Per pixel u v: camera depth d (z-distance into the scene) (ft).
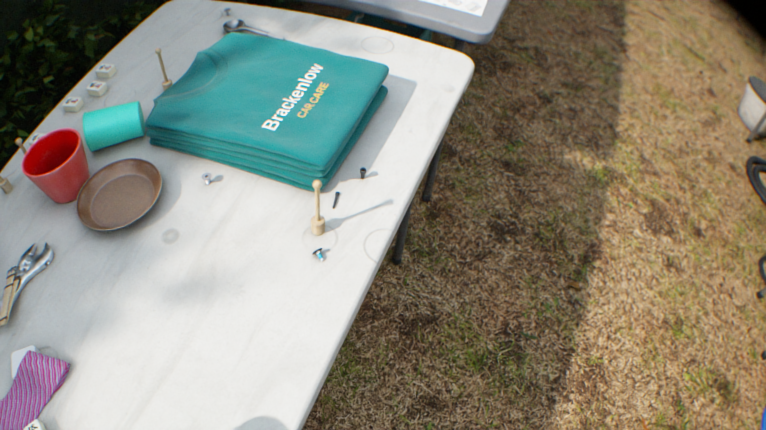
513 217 5.459
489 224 5.422
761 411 4.790
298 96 2.611
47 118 2.867
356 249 2.514
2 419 2.255
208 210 2.589
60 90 3.805
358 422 4.791
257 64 2.689
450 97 2.850
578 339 5.030
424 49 3.001
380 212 2.579
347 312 2.415
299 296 2.439
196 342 2.374
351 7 3.285
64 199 2.580
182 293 2.448
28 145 2.797
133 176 2.655
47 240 2.560
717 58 7.017
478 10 3.190
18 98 3.013
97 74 2.946
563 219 5.474
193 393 2.304
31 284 2.481
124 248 2.530
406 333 5.043
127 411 2.280
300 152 2.441
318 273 2.475
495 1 3.254
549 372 4.929
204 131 2.501
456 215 5.455
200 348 2.365
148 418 2.271
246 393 2.303
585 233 5.420
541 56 6.406
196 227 2.559
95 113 2.543
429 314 5.102
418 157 2.693
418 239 5.343
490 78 6.165
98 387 2.313
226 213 2.582
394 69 2.925
